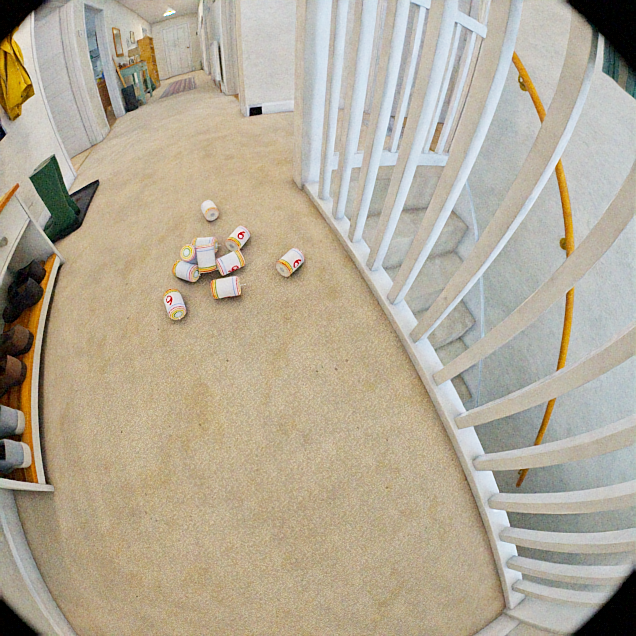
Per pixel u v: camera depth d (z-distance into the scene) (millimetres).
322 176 807
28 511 297
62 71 682
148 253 798
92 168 1282
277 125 1407
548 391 262
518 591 216
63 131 1258
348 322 685
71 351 601
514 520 1178
